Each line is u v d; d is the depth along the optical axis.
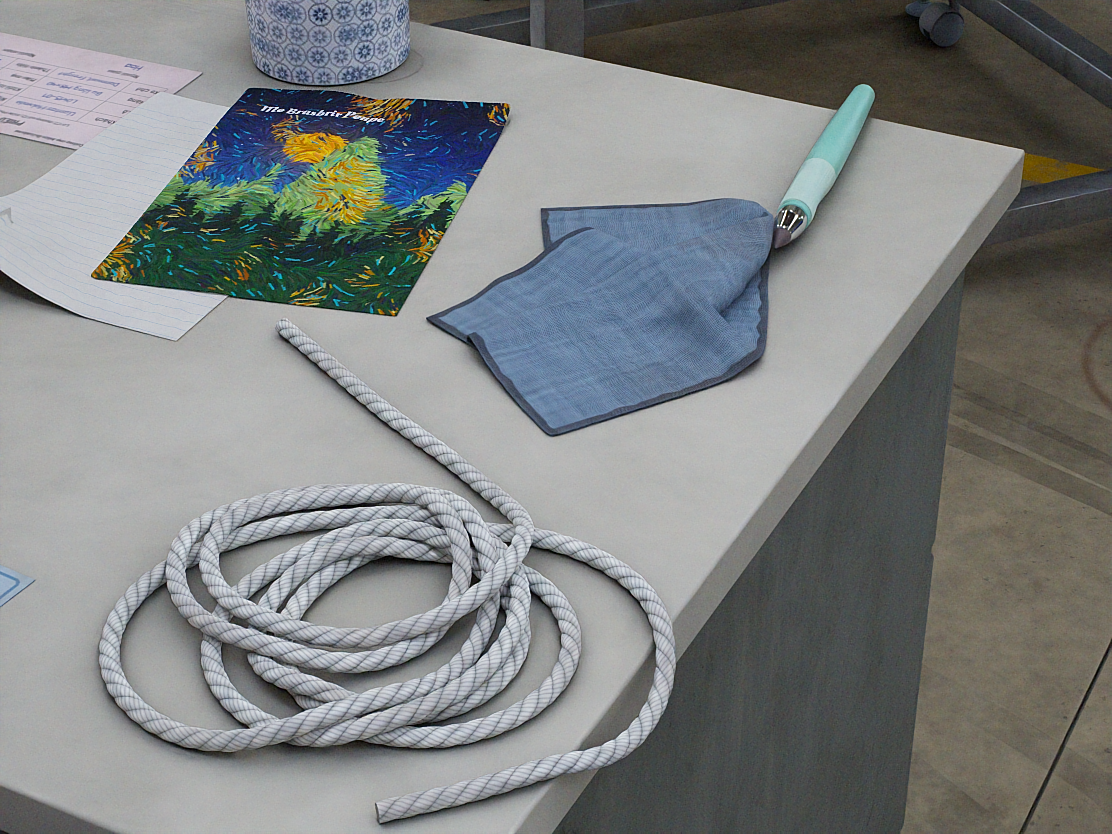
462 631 0.769
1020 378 2.281
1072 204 2.389
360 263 0.990
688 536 0.814
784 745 1.014
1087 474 2.133
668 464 0.854
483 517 0.826
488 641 0.764
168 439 0.872
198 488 0.844
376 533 0.799
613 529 0.819
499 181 1.058
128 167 1.074
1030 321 2.378
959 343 2.341
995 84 2.891
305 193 1.047
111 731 0.726
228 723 0.729
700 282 0.933
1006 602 1.966
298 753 0.716
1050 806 1.745
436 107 1.122
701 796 0.913
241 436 0.874
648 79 1.156
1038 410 2.230
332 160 1.076
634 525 0.821
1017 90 2.875
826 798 1.116
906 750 1.265
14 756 0.716
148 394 0.901
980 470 2.141
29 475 0.852
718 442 0.867
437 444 0.855
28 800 0.703
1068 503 2.093
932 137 1.094
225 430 0.877
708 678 0.879
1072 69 2.714
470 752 0.716
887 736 1.210
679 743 0.866
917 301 0.967
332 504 0.824
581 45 2.040
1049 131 2.771
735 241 0.967
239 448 0.867
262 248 1.000
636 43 3.015
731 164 1.071
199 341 0.936
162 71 1.168
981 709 1.844
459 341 0.933
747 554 0.833
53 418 0.886
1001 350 2.328
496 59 1.179
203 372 0.915
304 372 0.914
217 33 1.212
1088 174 2.427
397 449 0.865
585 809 0.785
